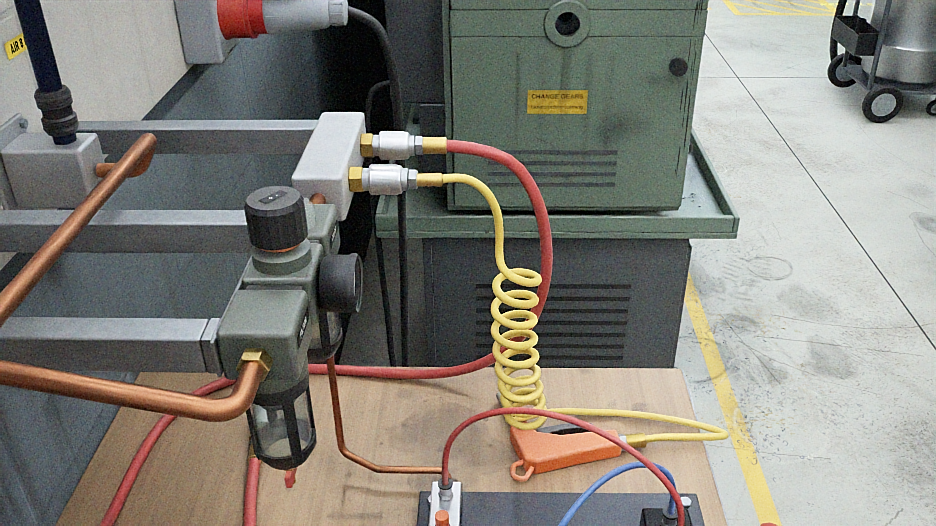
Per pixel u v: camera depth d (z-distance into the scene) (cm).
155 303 111.3
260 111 161.6
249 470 88.7
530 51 161.8
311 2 119.1
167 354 53.1
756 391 233.3
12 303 52.0
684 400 99.7
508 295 82.2
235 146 82.7
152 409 47.7
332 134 78.1
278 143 82.4
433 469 87.2
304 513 85.5
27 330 53.4
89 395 47.2
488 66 163.6
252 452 90.5
